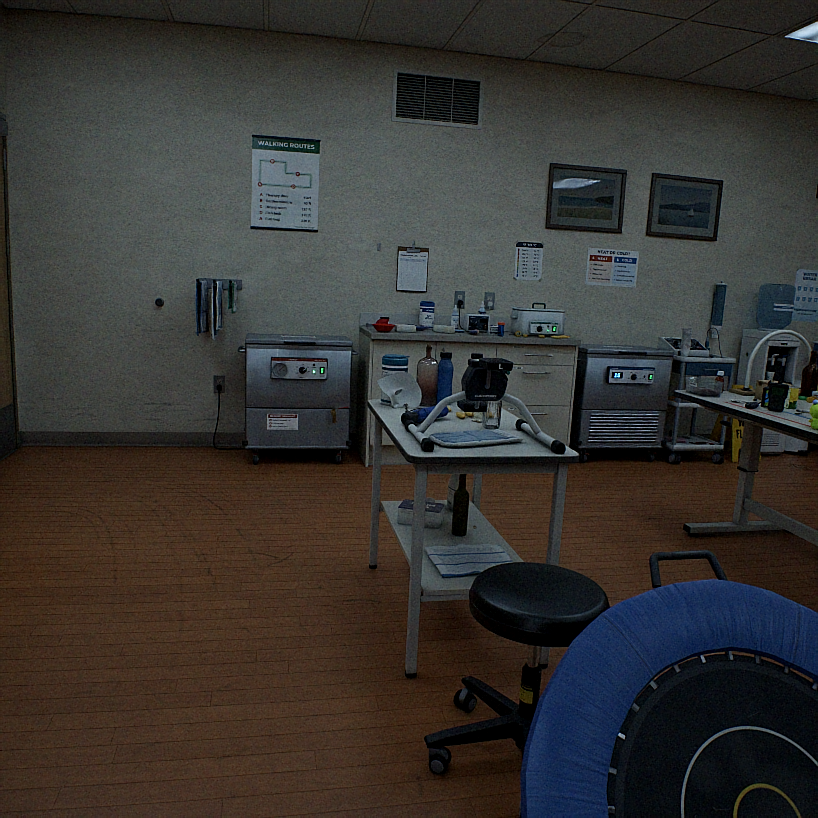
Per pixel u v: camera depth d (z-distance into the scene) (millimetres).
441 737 1748
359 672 2192
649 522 3761
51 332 4597
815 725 1116
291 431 4496
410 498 3989
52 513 3441
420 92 4769
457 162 4909
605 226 5205
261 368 4380
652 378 4891
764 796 1037
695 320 5514
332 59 4614
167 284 4686
